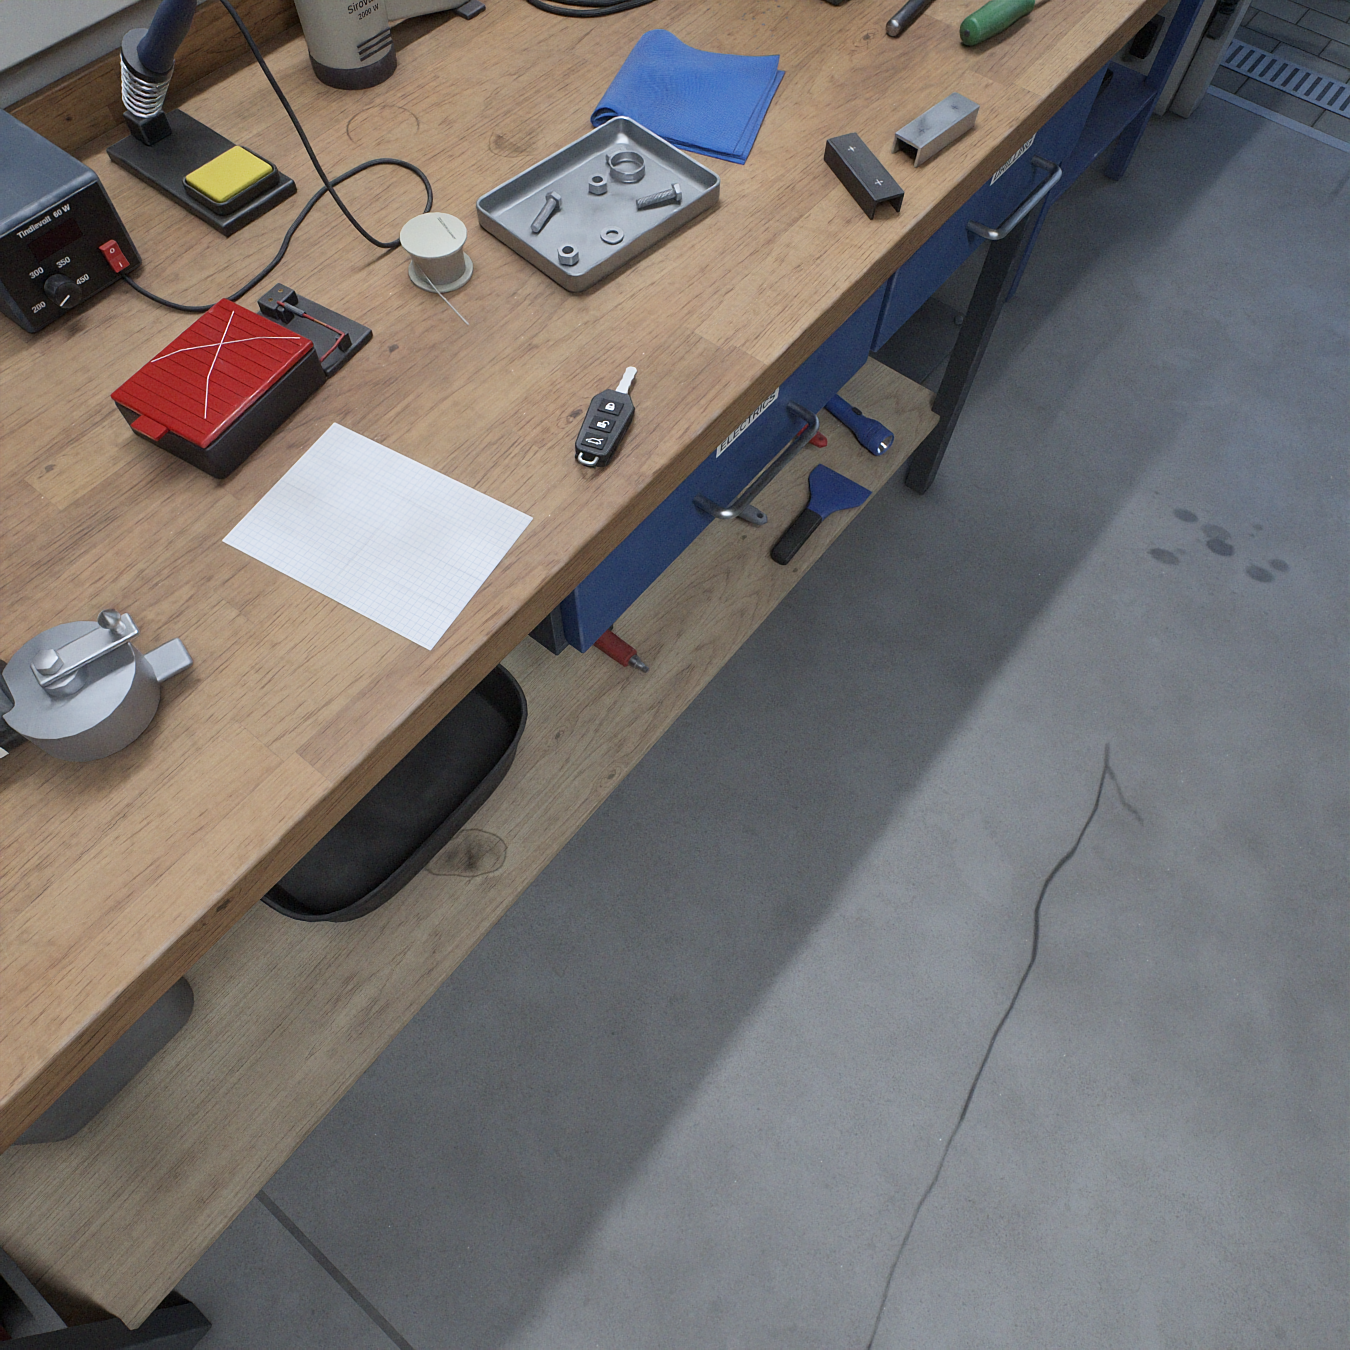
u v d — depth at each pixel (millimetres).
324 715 646
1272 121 2450
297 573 696
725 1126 1359
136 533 709
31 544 703
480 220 858
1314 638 1750
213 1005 1227
